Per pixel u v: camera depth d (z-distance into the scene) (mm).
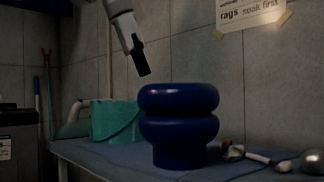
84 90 1533
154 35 1002
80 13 1567
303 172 425
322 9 549
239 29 706
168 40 938
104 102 686
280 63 620
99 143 704
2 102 1543
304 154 414
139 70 701
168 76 940
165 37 951
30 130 1153
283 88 616
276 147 630
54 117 1846
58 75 1871
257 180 391
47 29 1827
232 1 722
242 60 701
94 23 1417
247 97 691
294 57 595
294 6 594
